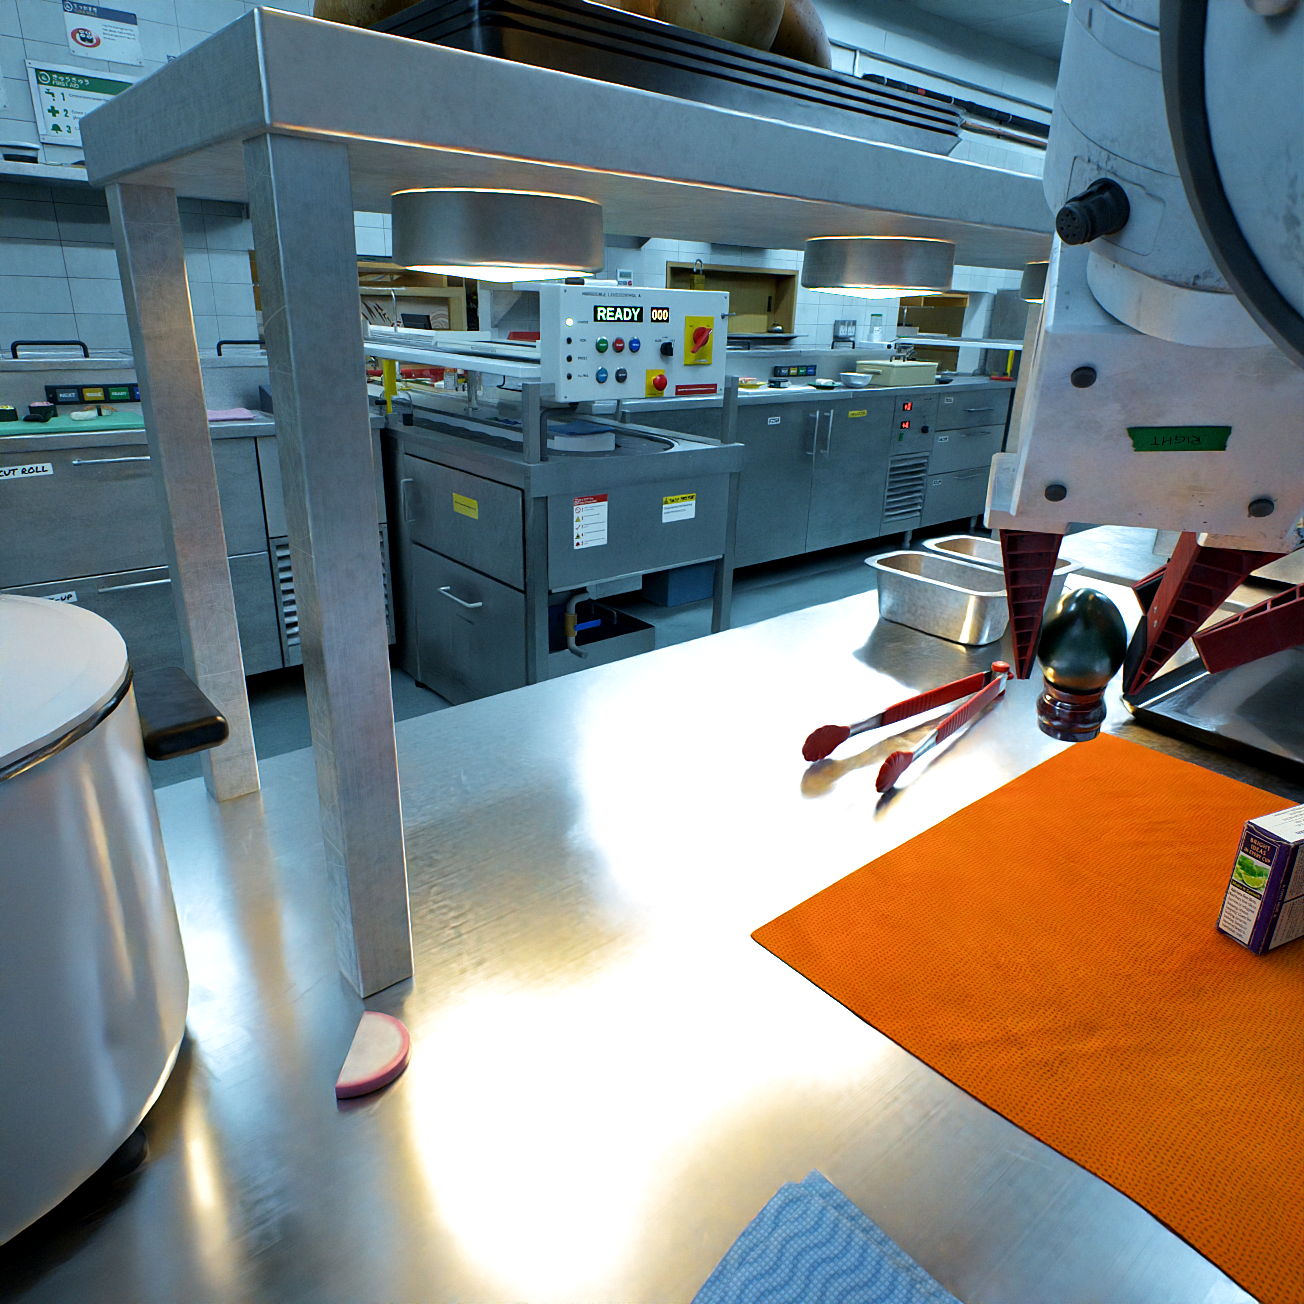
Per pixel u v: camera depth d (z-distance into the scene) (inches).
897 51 177.11
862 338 198.25
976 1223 13.88
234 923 19.92
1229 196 3.20
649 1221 13.75
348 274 13.71
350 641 15.48
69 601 89.17
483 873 21.92
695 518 99.10
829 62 20.89
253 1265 12.95
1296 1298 12.92
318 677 15.69
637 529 94.11
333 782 16.28
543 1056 16.68
